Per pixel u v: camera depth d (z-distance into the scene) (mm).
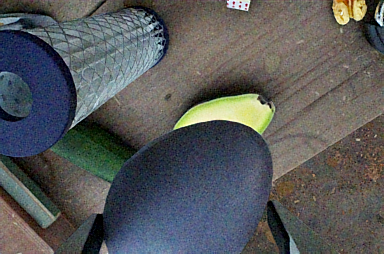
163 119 477
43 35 235
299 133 459
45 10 460
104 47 300
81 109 252
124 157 459
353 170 1343
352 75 433
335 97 442
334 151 1334
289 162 471
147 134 485
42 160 516
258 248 1475
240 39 439
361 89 436
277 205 179
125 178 167
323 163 1350
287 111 454
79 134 445
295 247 146
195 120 432
